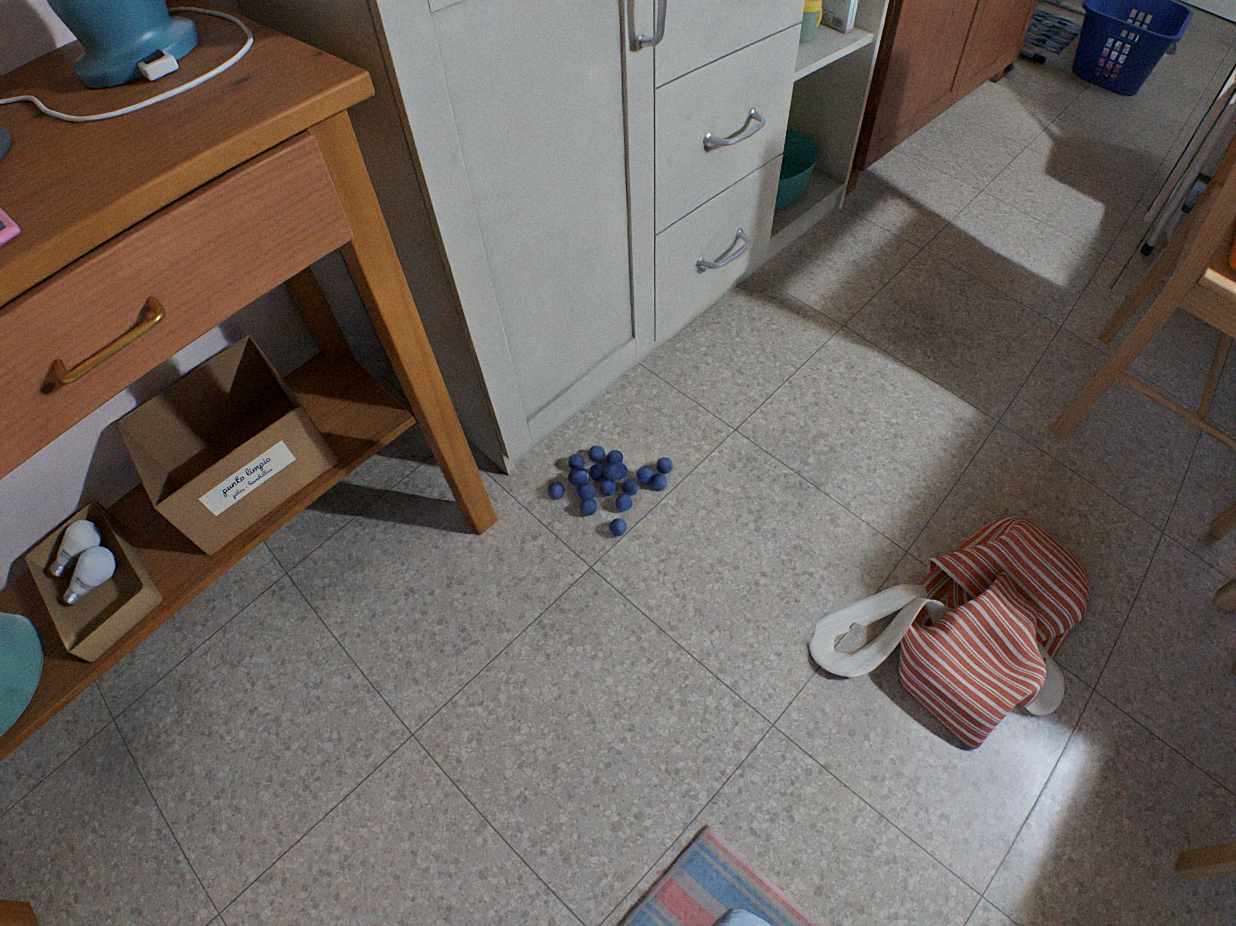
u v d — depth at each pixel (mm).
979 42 1755
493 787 928
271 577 1117
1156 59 2054
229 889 828
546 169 844
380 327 757
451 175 727
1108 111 2127
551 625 1073
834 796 917
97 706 972
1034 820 880
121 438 981
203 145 457
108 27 510
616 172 951
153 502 833
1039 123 2036
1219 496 1192
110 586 916
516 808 912
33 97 534
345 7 579
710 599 1097
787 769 941
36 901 792
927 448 1265
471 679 1021
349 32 605
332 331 1142
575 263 1006
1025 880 834
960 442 1273
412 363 804
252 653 1037
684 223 1154
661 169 1013
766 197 1322
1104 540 1143
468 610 1087
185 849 855
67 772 907
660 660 1039
